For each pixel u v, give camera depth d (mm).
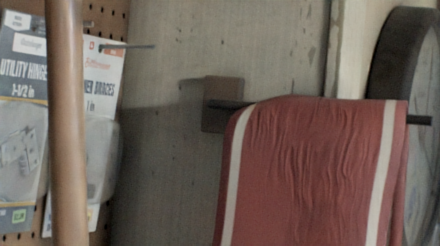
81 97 844
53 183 837
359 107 1070
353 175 1056
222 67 1193
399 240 1074
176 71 1212
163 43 1219
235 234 1098
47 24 845
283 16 1169
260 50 1178
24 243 1066
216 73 1195
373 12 1318
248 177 1094
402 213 1075
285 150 1079
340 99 1088
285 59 1167
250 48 1182
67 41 838
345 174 1058
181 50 1211
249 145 1092
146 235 1220
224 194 1104
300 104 1089
